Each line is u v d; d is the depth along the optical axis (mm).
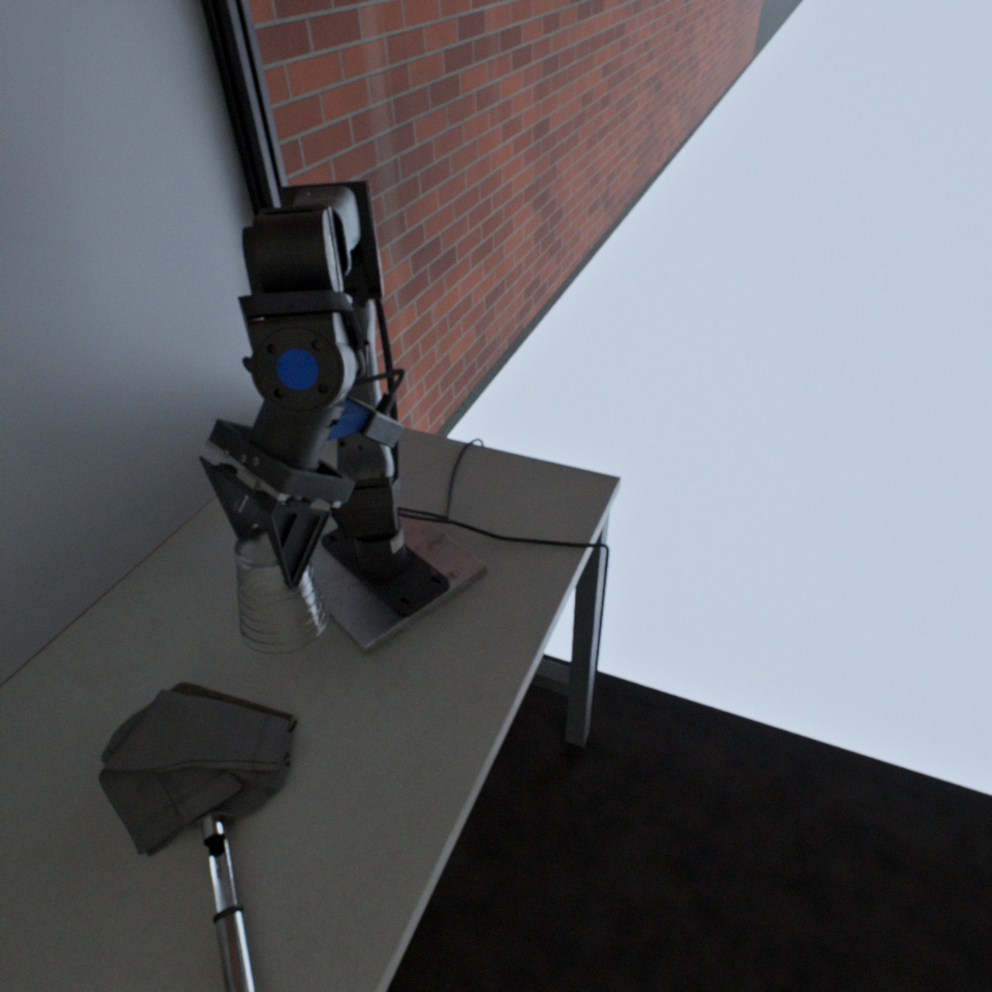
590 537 952
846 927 1224
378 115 1938
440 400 2736
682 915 1248
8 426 735
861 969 1175
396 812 668
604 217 4335
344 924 594
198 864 637
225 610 872
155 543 960
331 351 452
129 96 773
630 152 4557
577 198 3750
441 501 1021
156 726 689
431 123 2205
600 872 1308
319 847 645
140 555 941
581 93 3429
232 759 671
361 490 777
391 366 816
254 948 583
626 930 1232
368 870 628
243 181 954
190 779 664
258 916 601
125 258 815
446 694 767
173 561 943
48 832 664
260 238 490
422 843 644
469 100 2399
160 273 865
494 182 2736
